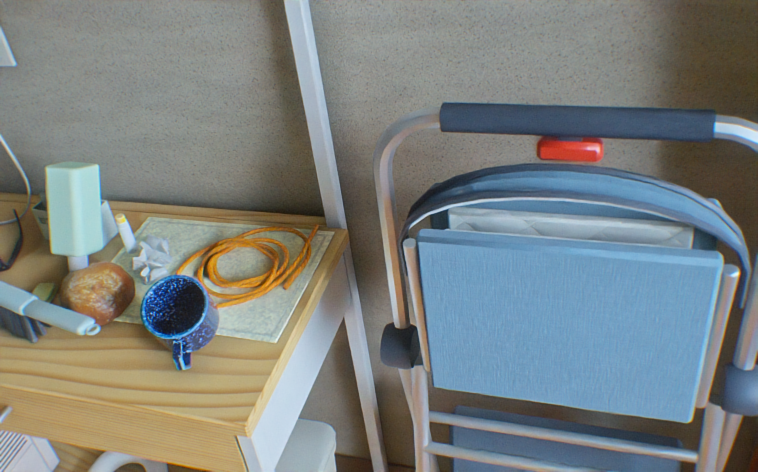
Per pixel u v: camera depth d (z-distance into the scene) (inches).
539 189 30.32
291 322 40.30
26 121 51.25
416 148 43.60
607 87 38.15
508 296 32.66
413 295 34.87
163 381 38.05
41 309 39.92
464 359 35.88
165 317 40.11
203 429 36.32
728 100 36.80
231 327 40.42
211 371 38.18
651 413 34.54
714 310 30.57
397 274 37.44
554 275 31.24
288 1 38.42
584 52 37.41
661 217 30.99
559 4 36.35
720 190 39.75
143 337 40.82
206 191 50.37
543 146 30.87
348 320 51.38
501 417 46.60
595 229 31.59
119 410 37.48
